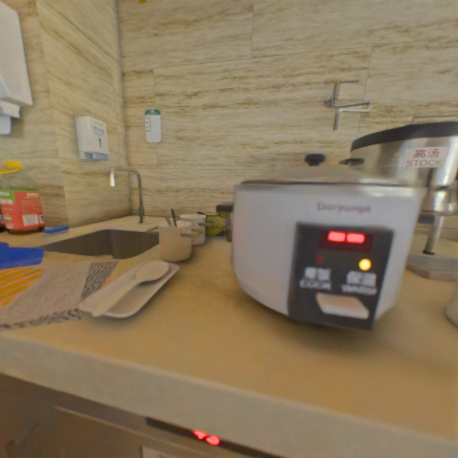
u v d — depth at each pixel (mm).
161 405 232
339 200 230
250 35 975
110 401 250
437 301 382
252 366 231
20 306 314
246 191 314
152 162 1229
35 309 316
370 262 222
